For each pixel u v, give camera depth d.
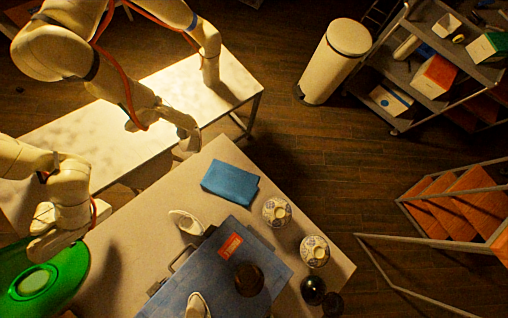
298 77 2.160
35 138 0.879
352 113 2.132
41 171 0.466
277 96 2.039
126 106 0.441
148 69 1.891
